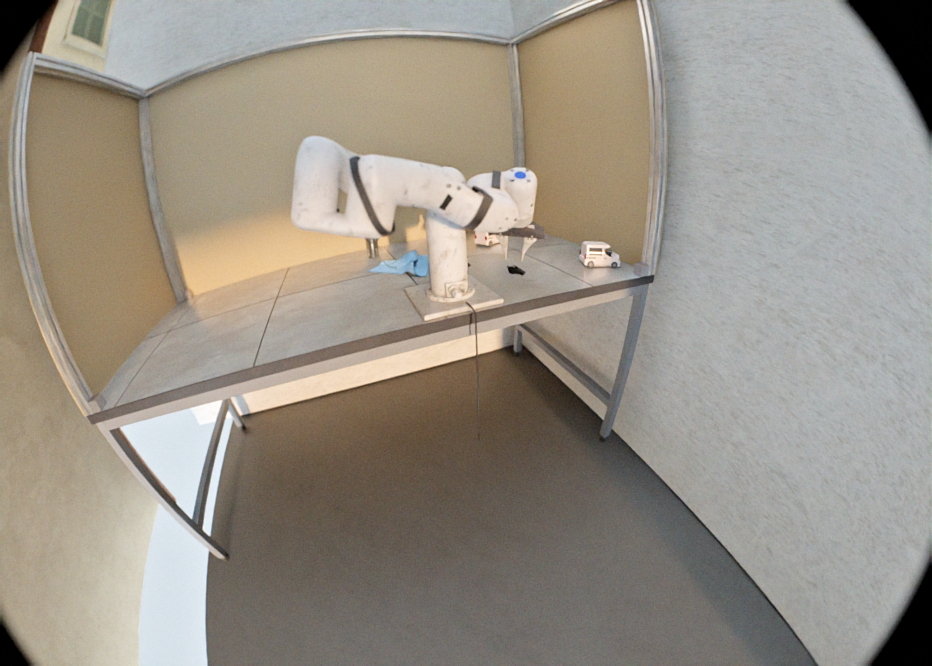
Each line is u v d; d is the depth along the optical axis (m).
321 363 0.674
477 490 1.200
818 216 0.357
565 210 1.264
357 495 1.201
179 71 0.698
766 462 0.616
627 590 0.752
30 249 0.240
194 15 0.552
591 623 0.687
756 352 0.642
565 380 1.694
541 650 0.642
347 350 0.672
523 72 1.144
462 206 0.543
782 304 0.533
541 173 1.329
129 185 0.700
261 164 1.051
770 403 0.606
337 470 1.315
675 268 0.877
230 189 1.044
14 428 0.277
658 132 0.676
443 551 0.982
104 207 0.565
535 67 1.060
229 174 1.012
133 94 0.540
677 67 0.549
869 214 0.203
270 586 0.824
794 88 0.253
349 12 0.863
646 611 0.668
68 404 0.600
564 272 0.951
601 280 0.883
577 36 0.775
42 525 0.273
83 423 0.670
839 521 0.308
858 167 0.185
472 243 1.325
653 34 0.498
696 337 0.856
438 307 0.748
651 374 1.090
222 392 0.610
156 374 0.606
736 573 0.647
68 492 0.470
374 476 1.285
